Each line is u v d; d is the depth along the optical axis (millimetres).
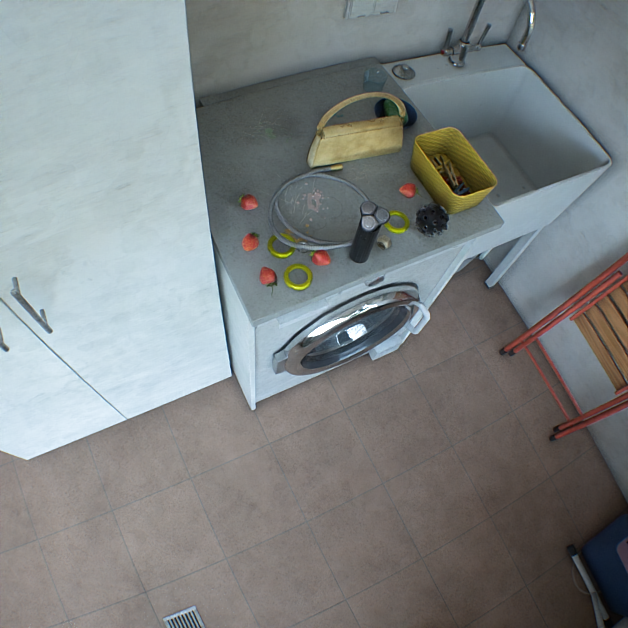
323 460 1726
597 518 1706
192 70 1109
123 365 1258
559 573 1612
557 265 1722
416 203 1121
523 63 1441
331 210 1089
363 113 1226
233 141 1148
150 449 1683
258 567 1556
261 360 1358
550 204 1369
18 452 1456
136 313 1056
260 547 1584
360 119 1216
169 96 599
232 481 1667
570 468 1783
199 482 1654
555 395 1758
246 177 1106
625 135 1240
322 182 1119
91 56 491
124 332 1105
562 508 1716
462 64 1382
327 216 1082
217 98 1205
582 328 1593
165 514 1597
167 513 1599
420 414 1826
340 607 1523
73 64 488
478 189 1131
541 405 1881
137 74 545
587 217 1503
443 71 1367
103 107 563
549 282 1795
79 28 452
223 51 1099
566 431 1737
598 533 1681
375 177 1140
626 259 1355
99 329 1039
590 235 1520
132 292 975
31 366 1030
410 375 1885
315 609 1514
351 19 1171
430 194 1126
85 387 1266
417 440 1784
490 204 1143
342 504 1669
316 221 1074
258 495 1656
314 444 1747
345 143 1078
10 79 460
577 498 1735
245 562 1559
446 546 1634
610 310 1475
